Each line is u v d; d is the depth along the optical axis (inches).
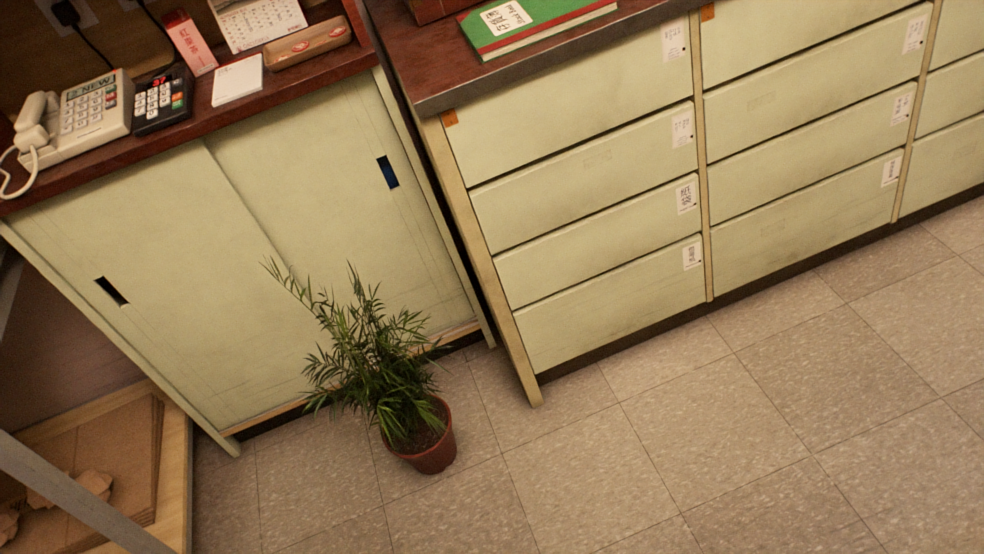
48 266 53.21
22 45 53.36
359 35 49.59
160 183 52.00
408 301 68.14
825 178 60.64
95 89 52.90
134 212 52.84
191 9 55.35
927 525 52.47
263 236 57.63
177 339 61.66
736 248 62.07
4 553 62.09
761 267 64.91
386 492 66.02
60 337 71.41
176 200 53.25
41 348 71.55
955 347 61.54
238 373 66.41
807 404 61.40
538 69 44.06
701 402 64.12
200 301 59.83
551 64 44.12
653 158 52.41
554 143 48.81
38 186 48.31
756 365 65.29
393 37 50.12
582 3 44.99
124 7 53.82
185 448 67.54
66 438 69.90
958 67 56.12
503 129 46.81
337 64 49.43
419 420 64.21
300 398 70.81
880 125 57.64
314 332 66.03
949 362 60.74
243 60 53.33
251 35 54.78
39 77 55.13
